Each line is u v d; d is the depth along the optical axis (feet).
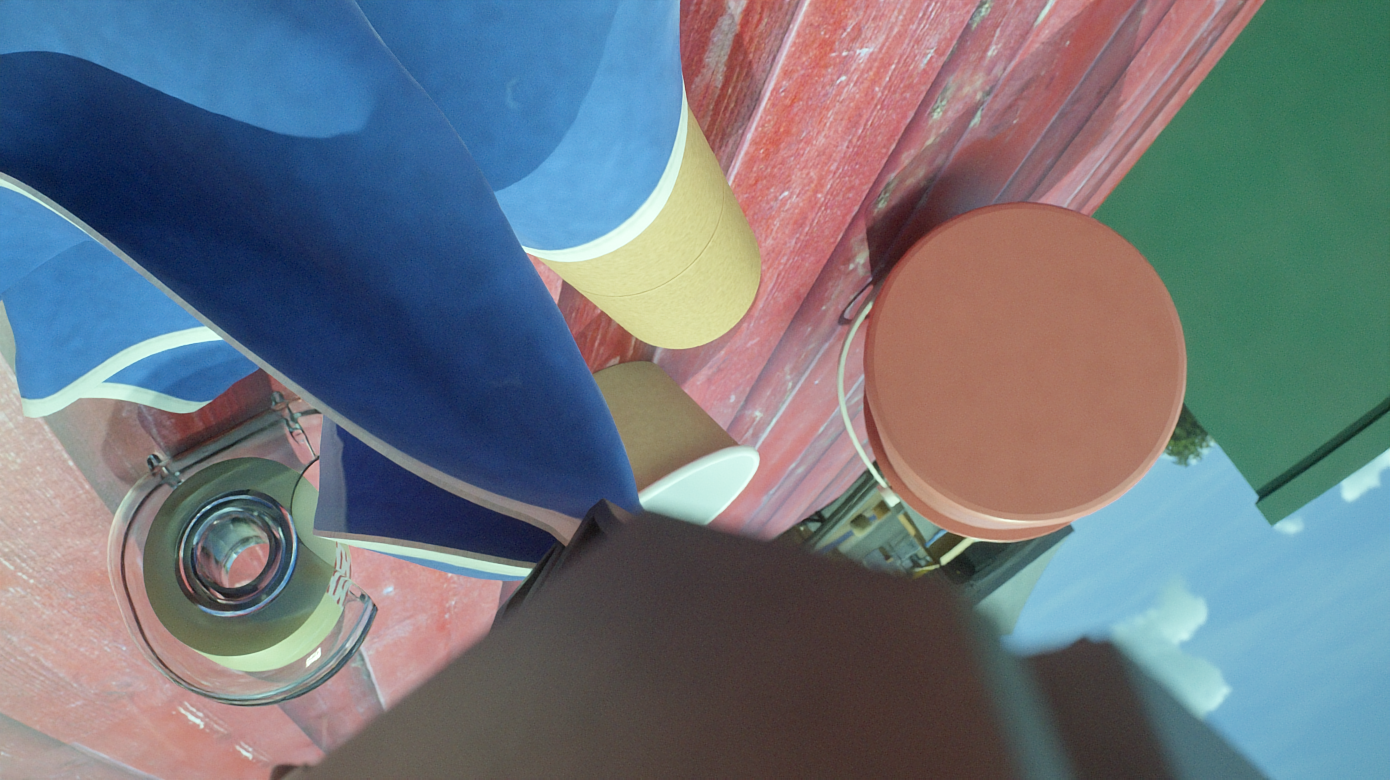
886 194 1.168
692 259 0.617
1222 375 4.318
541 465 0.363
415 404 0.369
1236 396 4.285
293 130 0.296
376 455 0.457
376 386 0.370
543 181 0.429
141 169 0.344
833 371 1.804
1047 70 1.139
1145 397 1.043
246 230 0.366
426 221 0.326
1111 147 1.733
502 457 0.364
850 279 1.377
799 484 2.735
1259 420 4.207
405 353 0.367
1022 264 1.113
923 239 1.161
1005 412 1.100
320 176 0.310
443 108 0.387
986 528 1.583
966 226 1.142
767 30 0.691
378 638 1.388
